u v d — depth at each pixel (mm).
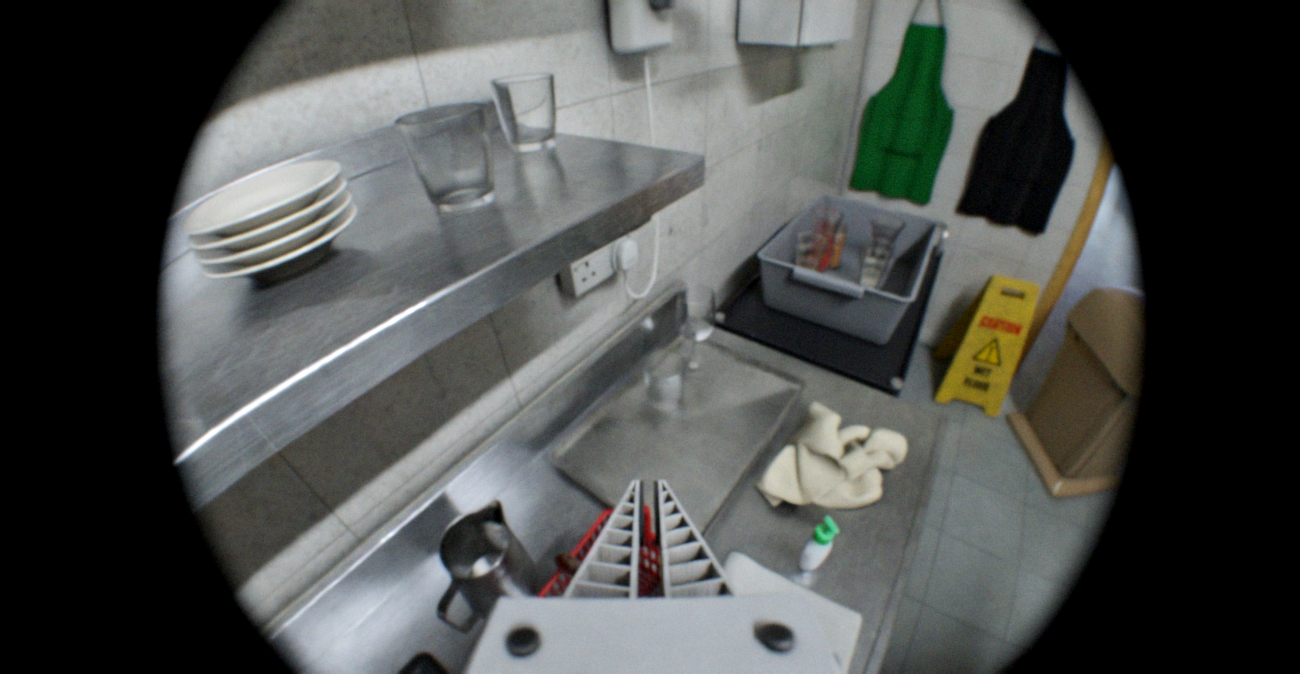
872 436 699
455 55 435
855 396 848
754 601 82
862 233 1320
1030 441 1679
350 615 521
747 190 1188
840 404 833
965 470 1642
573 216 278
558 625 76
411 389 539
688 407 837
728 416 816
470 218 284
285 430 167
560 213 283
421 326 208
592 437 788
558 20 522
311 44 322
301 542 466
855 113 1892
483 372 631
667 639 73
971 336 1783
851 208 1309
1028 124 1478
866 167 1956
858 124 1909
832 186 1976
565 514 674
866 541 616
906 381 2056
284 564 451
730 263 1268
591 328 814
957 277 1985
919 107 1691
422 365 541
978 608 1224
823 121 1548
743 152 1087
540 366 731
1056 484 1497
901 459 712
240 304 213
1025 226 1673
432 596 572
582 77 589
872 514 650
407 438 557
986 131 1586
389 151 399
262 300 215
